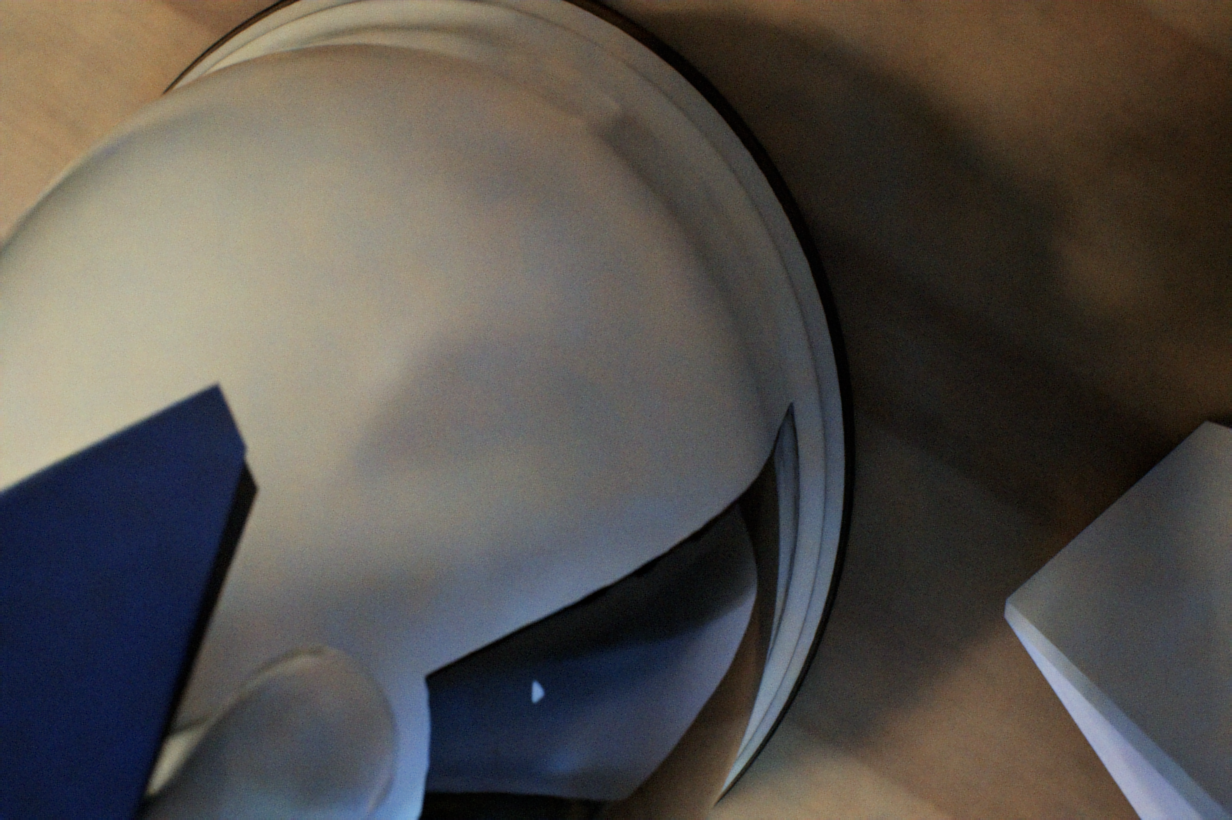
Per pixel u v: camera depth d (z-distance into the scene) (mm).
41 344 89
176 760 58
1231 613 108
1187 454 138
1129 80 138
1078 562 137
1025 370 143
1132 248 140
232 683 72
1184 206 139
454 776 84
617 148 115
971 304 143
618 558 91
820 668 150
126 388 84
